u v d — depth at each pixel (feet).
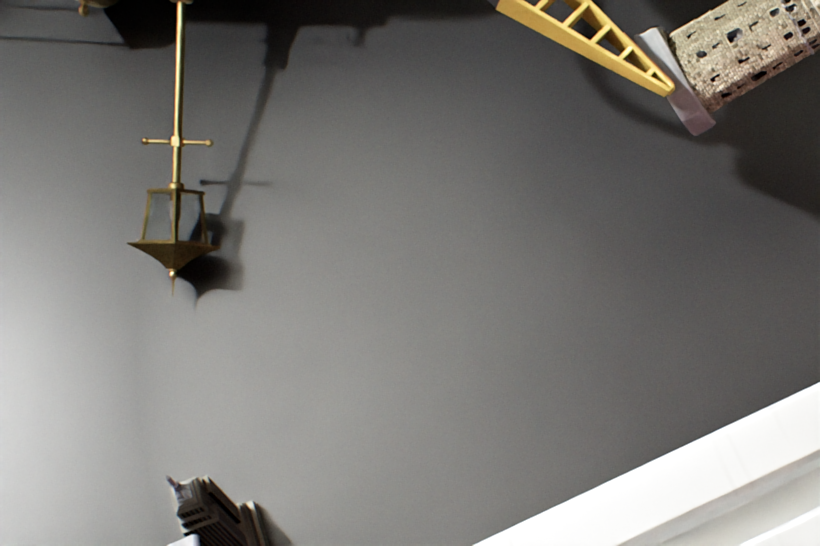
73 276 3.791
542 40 3.928
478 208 3.824
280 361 3.737
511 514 3.645
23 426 3.704
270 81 3.908
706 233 3.804
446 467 3.673
